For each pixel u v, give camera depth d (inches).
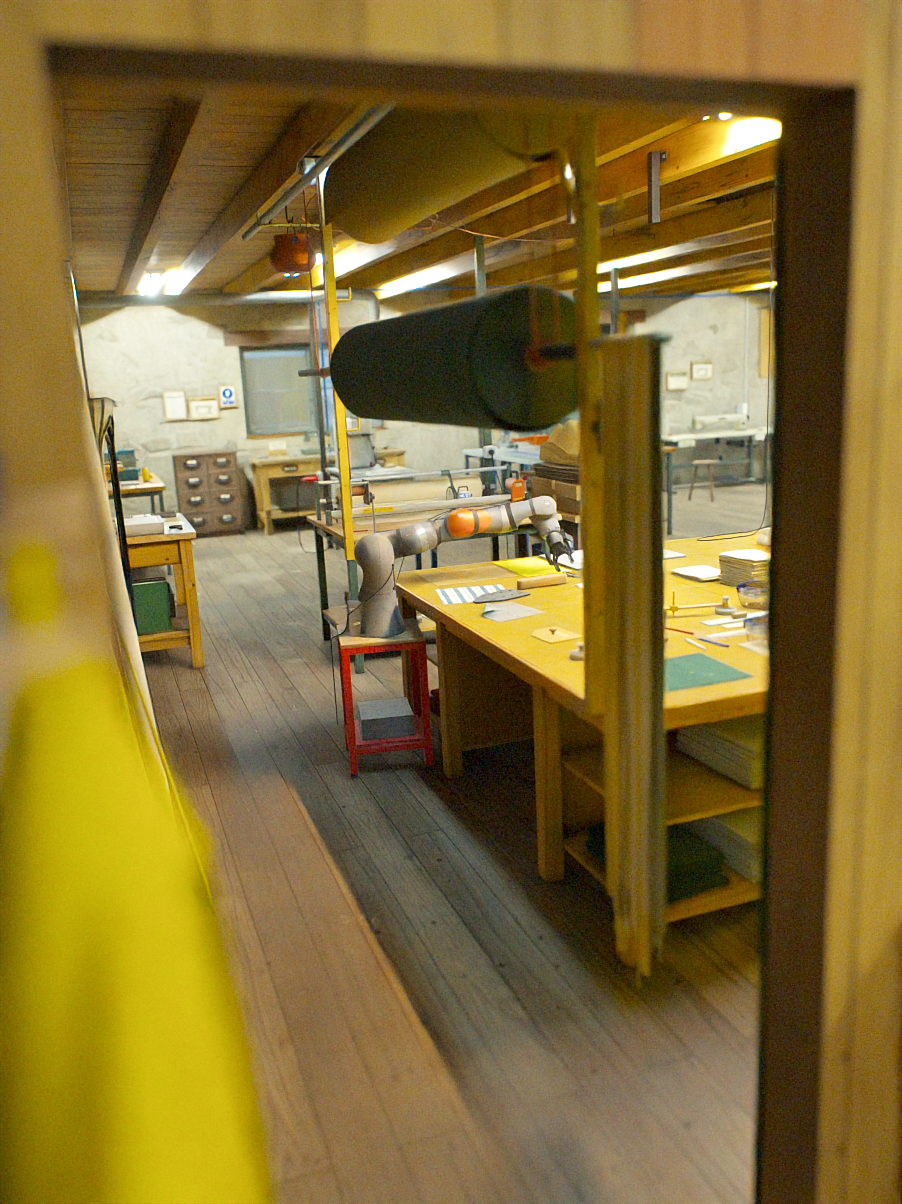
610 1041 103.95
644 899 88.96
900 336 52.02
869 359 51.66
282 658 254.12
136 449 459.36
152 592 247.36
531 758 180.58
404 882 138.71
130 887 18.76
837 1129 62.05
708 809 116.46
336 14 39.61
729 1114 93.07
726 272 433.85
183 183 178.89
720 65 45.68
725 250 354.63
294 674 239.73
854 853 58.03
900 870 59.54
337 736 196.68
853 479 52.80
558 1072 99.77
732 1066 99.28
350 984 115.88
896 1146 64.21
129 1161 15.85
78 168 197.99
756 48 46.11
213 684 235.02
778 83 47.60
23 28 36.11
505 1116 94.17
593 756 134.01
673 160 194.45
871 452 52.86
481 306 89.87
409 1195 85.73
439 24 41.04
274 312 468.59
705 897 120.55
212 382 465.12
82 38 36.81
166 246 313.81
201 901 22.96
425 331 101.56
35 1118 17.06
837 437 52.83
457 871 141.02
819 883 58.74
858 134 48.92
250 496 481.29
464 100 47.78
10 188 36.94
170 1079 17.11
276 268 192.49
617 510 85.78
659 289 529.16
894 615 55.54
